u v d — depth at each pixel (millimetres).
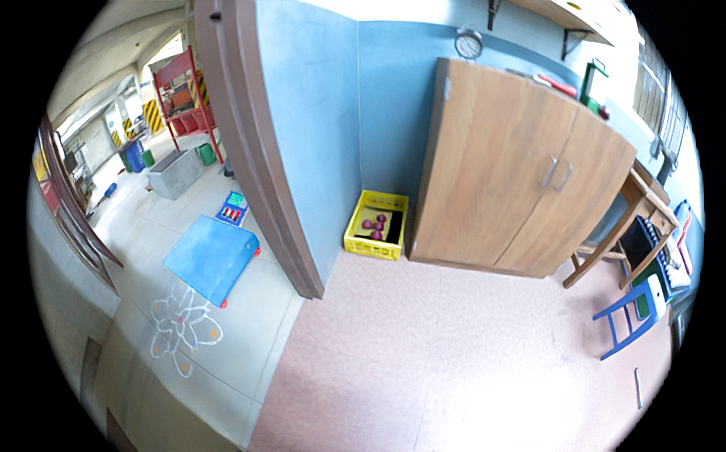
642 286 289
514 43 485
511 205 597
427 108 833
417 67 709
